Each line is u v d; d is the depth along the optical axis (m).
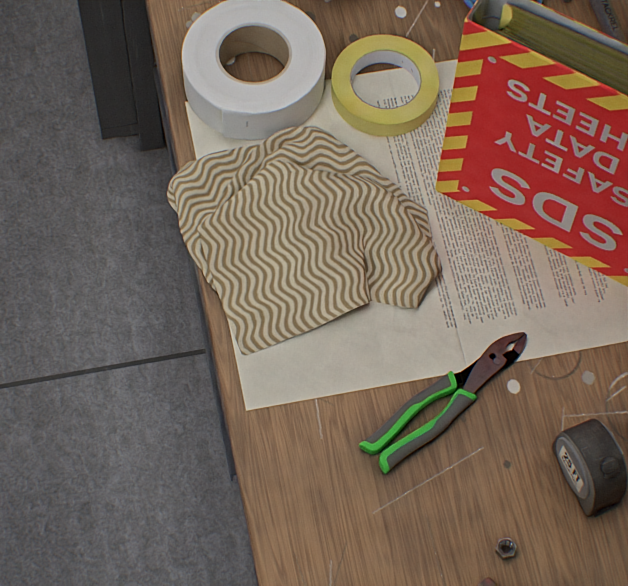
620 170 1.490
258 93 1.692
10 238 2.711
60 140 2.799
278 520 1.540
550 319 1.641
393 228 1.647
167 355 2.620
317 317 1.622
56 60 2.874
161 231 2.722
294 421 1.586
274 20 1.736
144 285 2.676
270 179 1.663
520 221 1.663
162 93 2.247
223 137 1.730
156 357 2.618
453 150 1.618
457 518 1.545
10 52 2.880
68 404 2.578
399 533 1.537
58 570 2.455
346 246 1.637
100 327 2.640
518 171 1.586
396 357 1.619
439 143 1.732
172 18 1.800
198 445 2.552
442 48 1.789
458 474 1.565
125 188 2.758
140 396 2.587
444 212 1.694
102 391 2.590
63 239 2.712
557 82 1.429
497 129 1.544
